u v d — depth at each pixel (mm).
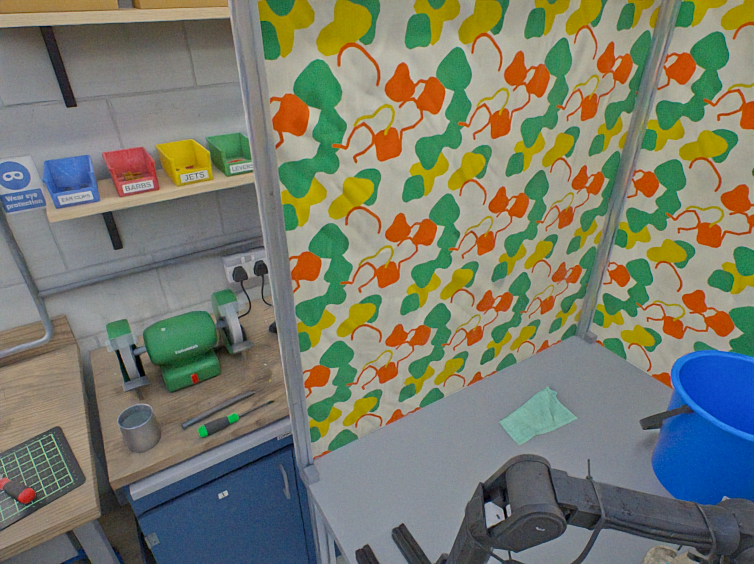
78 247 1354
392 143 881
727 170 1083
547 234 1248
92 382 1553
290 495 1474
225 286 1649
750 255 1091
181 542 1318
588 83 1075
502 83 950
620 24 1044
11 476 1048
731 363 1076
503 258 1199
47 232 1297
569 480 593
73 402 1240
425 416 1282
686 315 1258
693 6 1052
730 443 916
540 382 1384
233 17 651
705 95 1079
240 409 1275
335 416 1139
